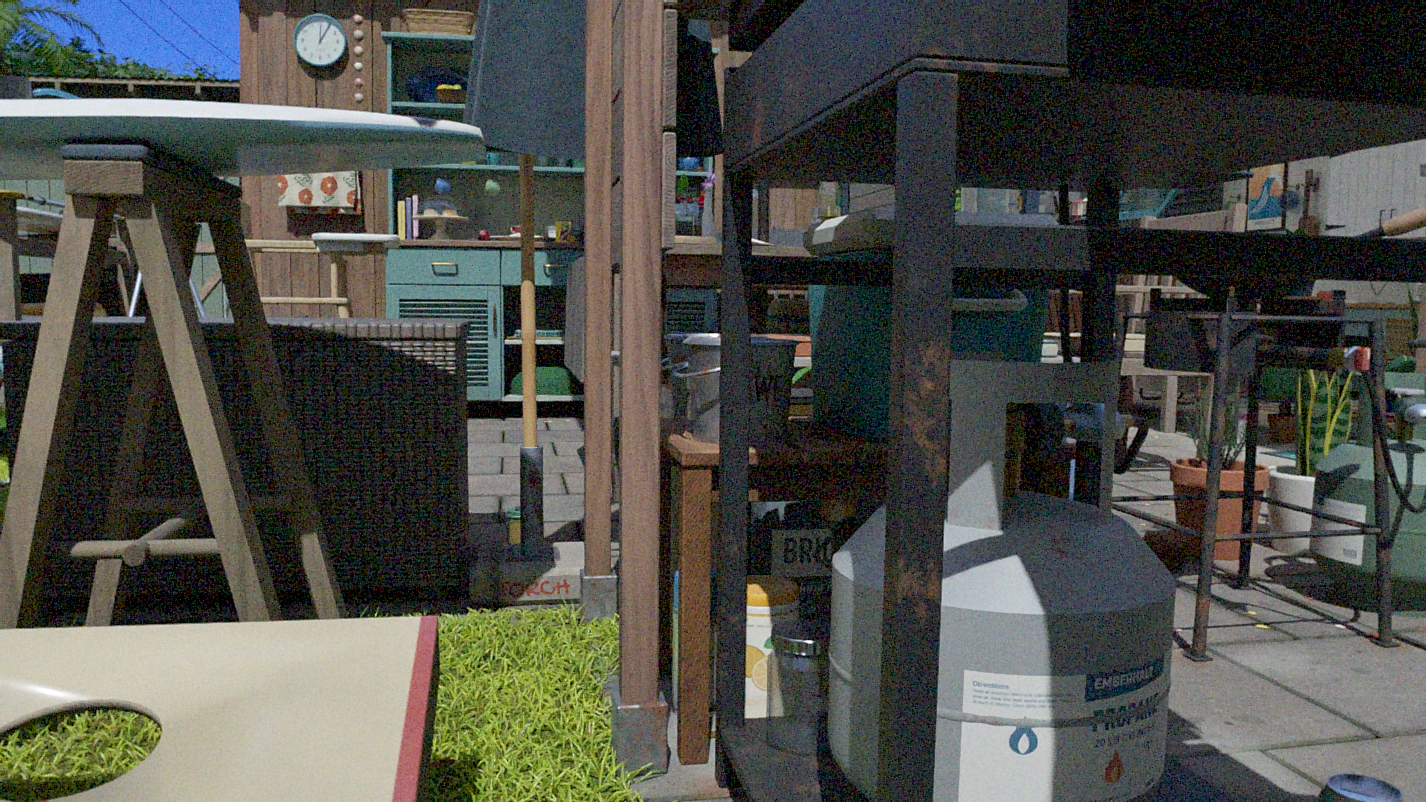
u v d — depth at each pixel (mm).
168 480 1906
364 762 882
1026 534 865
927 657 676
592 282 1834
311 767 871
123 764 1287
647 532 1268
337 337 1937
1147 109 743
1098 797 842
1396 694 1569
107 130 1223
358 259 5352
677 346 1496
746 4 1102
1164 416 4906
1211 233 683
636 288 1236
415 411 1976
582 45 1868
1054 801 834
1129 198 9182
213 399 1323
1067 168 1072
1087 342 1298
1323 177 7516
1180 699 1553
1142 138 871
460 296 5026
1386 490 1785
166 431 1896
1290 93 684
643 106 1215
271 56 5173
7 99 1294
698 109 1911
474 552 2165
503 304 5235
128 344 1869
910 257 647
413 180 5346
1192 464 2577
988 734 834
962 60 641
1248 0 671
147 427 1638
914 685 677
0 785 1202
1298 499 2442
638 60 1209
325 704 962
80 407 1864
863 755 908
